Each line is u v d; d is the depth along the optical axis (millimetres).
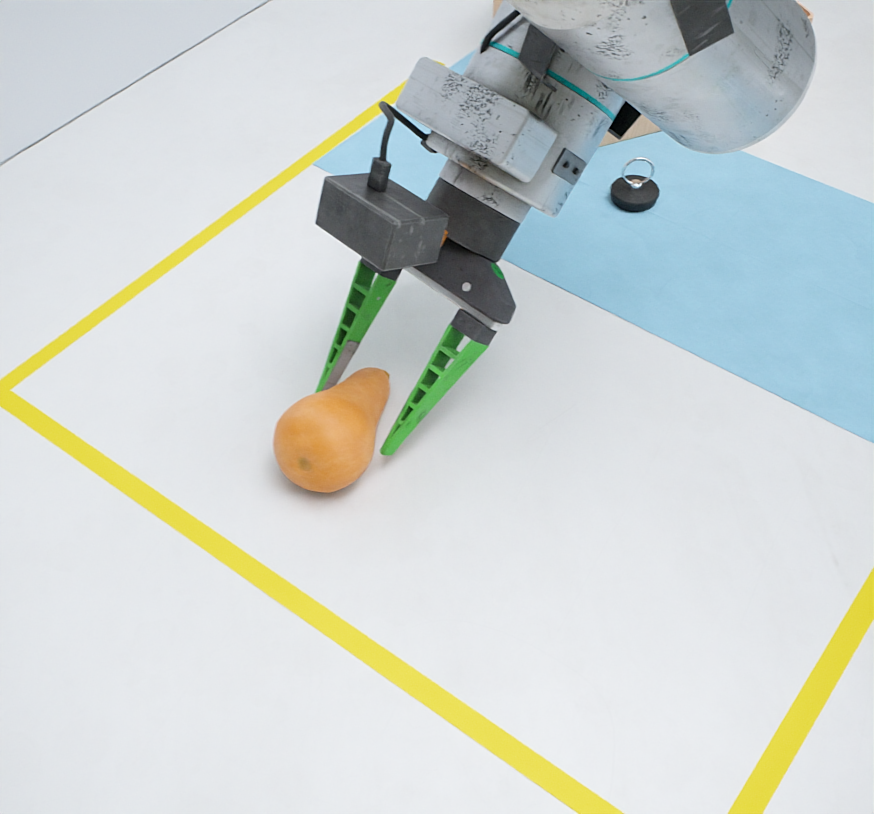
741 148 614
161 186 944
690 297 833
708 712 609
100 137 995
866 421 746
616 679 623
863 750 592
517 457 734
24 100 961
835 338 800
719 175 934
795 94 589
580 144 643
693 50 519
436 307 834
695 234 882
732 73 547
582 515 701
